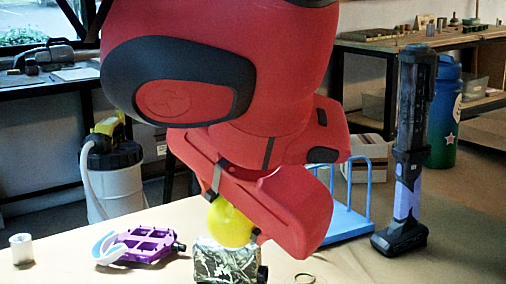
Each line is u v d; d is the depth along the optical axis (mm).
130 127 2916
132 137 2936
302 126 483
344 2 4430
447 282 882
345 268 927
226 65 396
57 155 3364
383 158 1263
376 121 4375
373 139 1290
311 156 509
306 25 391
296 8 381
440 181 1283
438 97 1307
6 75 2872
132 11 399
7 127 3159
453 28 4971
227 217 615
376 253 973
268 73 416
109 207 2447
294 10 381
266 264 943
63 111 3324
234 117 432
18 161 3238
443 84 1294
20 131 3206
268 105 444
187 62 387
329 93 4564
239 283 861
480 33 4609
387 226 1070
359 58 4673
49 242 1031
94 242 1028
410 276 900
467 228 1057
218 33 391
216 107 417
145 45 383
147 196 3552
